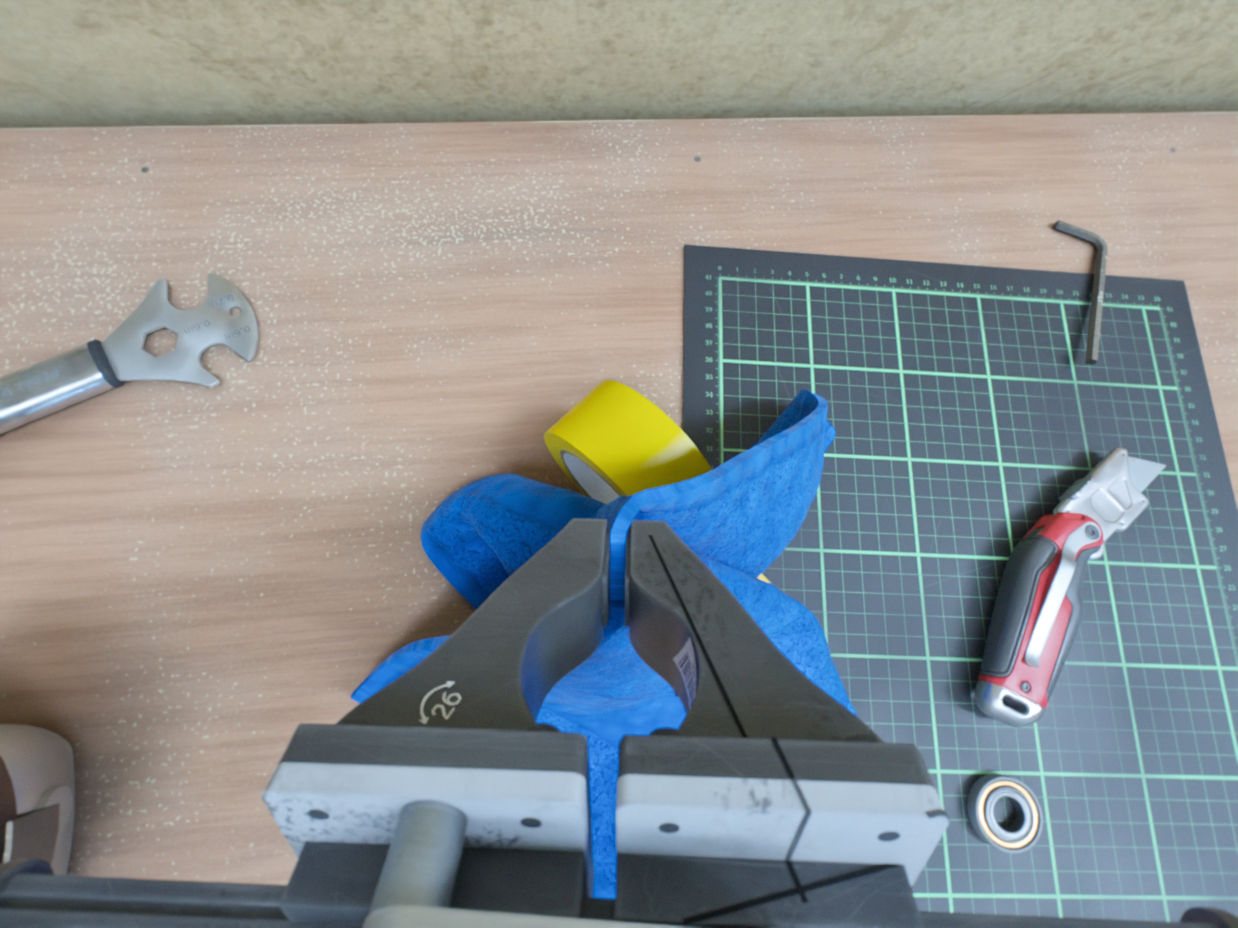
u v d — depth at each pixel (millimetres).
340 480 307
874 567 313
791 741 88
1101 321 360
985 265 367
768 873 86
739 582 218
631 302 344
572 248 351
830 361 341
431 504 307
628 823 83
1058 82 390
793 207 368
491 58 341
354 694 266
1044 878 281
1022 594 294
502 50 337
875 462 327
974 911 275
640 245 354
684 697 129
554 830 85
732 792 82
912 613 308
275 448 309
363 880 85
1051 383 347
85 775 267
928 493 325
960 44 357
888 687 298
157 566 291
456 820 81
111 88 339
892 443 331
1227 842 290
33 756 238
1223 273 378
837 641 302
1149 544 326
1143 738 300
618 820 83
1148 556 324
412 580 297
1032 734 297
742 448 324
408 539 302
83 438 304
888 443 331
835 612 305
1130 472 325
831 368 340
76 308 321
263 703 279
